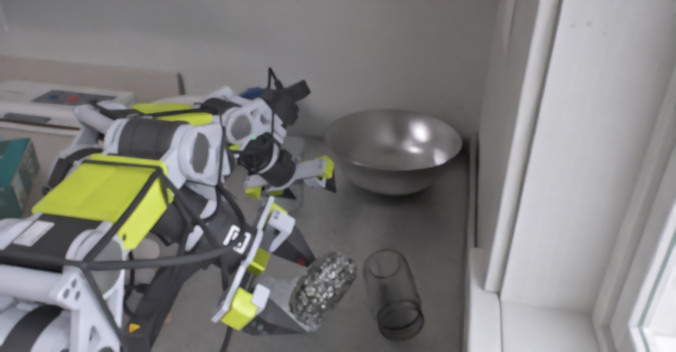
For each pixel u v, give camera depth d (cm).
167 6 133.0
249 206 110.9
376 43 125.4
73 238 35.8
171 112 63.2
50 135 129.1
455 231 104.1
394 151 129.0
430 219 107.6
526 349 46.9
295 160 87.1
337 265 55.5
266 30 130.1
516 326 49.3
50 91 134.8
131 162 43.3
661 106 40.0
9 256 33.4
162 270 62.7
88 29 141.4
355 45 126.8
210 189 54.9
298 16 126.6
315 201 112.9
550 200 45.8
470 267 56.9
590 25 38.5
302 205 111.5
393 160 127.6
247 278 54.7
